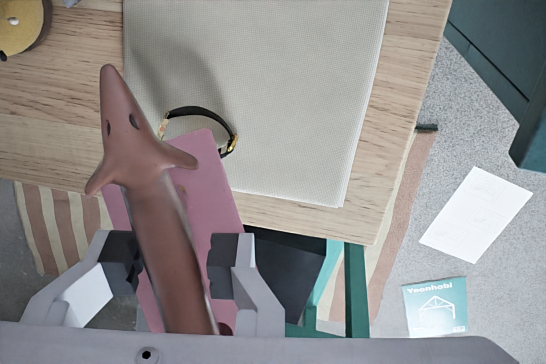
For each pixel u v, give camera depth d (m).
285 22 0.325
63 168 0.430
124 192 0.131
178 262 0.141
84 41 0.356
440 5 0.304
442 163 1.192
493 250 1.323
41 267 1.644
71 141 0.411
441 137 1.152
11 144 0.423
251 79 0.353
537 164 0.251
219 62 0.349
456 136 1.144
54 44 0.361
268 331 0.120
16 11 0.311
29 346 0.107
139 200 0.130
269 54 0.340
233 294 0.148
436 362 0.102
